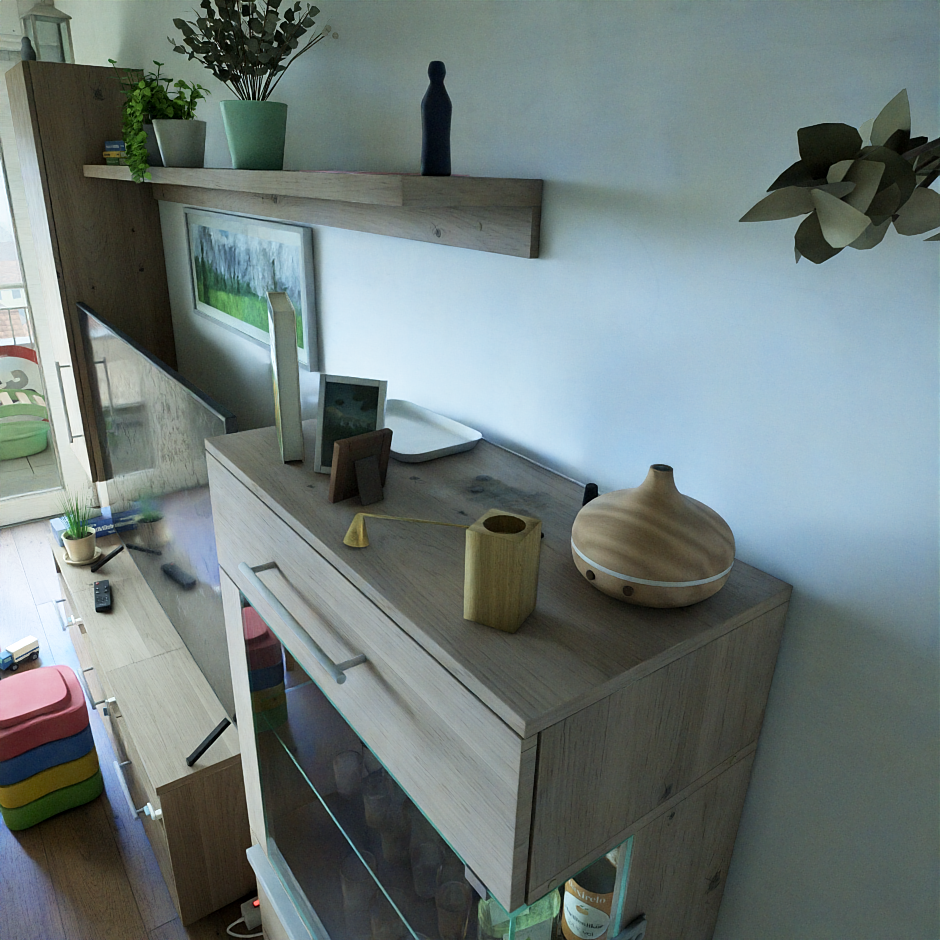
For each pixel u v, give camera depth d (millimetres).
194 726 1878
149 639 2216
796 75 705
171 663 2113
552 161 989
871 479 727
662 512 742
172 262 2519
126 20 2408
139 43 2342
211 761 1769
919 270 653
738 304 807
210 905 1896
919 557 704
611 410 994
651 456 953
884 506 722
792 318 760
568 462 1086
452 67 1116
